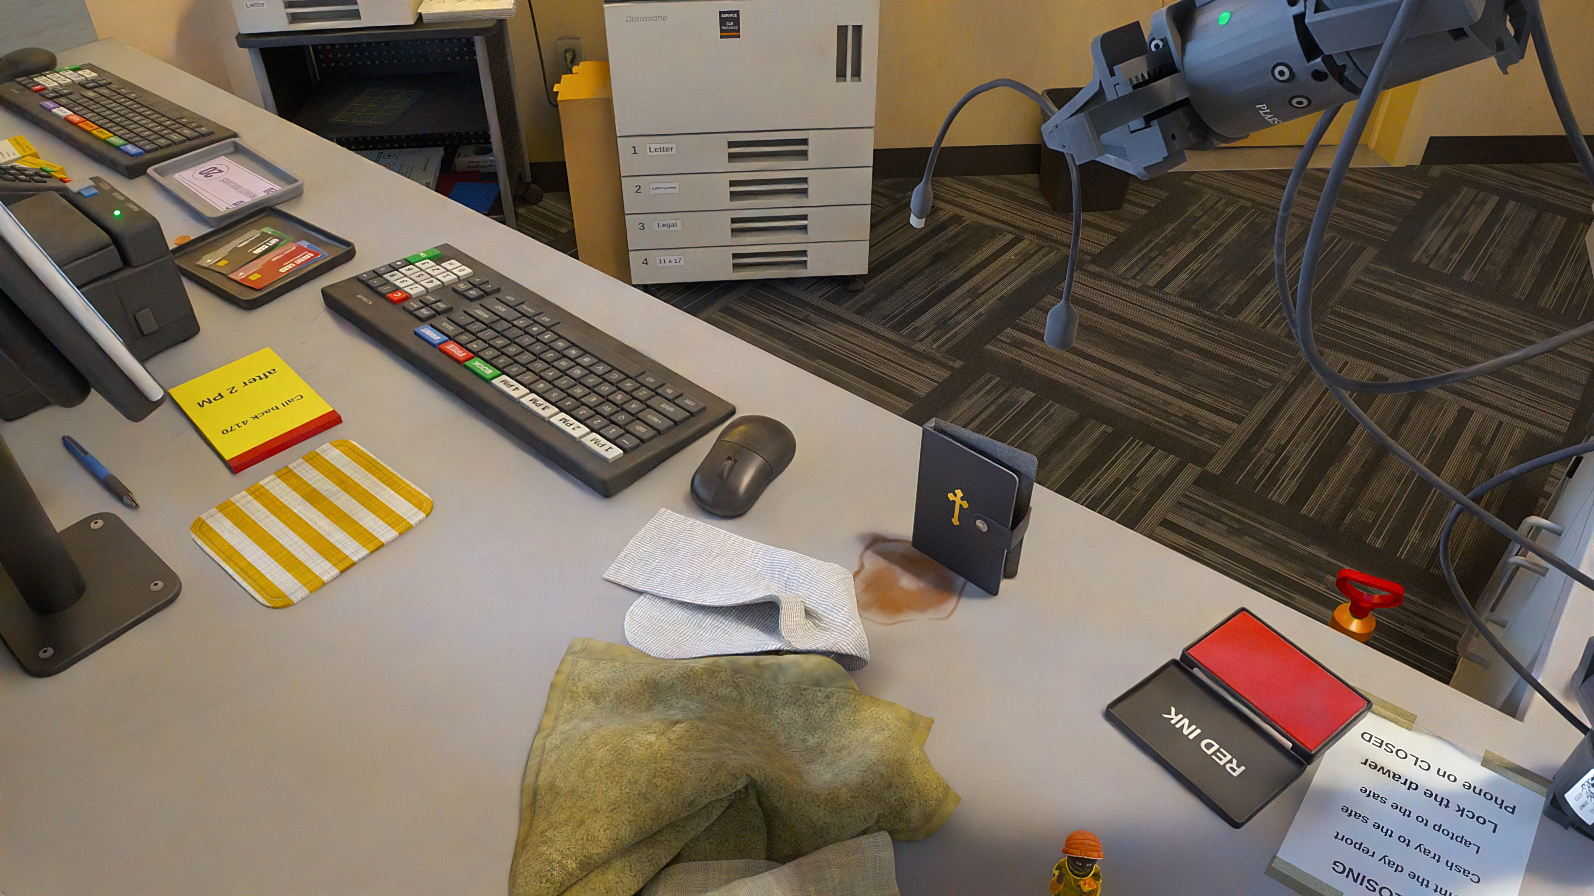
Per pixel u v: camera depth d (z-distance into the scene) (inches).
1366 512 89.54
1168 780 27.72
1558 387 102.64
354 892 25.38
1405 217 127.95
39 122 57.68
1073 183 20.62
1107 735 28.78
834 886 24.33
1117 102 16.15
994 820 26.91
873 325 110.12
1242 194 131.84
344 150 55.50
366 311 42.49
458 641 31.19
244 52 117.88
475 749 28.45
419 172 116.54
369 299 43.23
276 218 49.78
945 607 32.19
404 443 37.84
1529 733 28.62
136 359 23.71
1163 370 104.45
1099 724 29.05
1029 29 123.85
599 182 107.89
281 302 44.68
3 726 28.75
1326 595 82.62
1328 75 15.31
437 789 27.53
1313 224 15.69
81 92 59.87
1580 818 25.89
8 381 37.70
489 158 121.89
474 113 110.90
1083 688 29.95
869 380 103.18
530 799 26.91
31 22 65.30
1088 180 124.95
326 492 35.73
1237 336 108.83
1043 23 123.53
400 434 38.21
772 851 25.55
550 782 26.80
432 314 42.26
